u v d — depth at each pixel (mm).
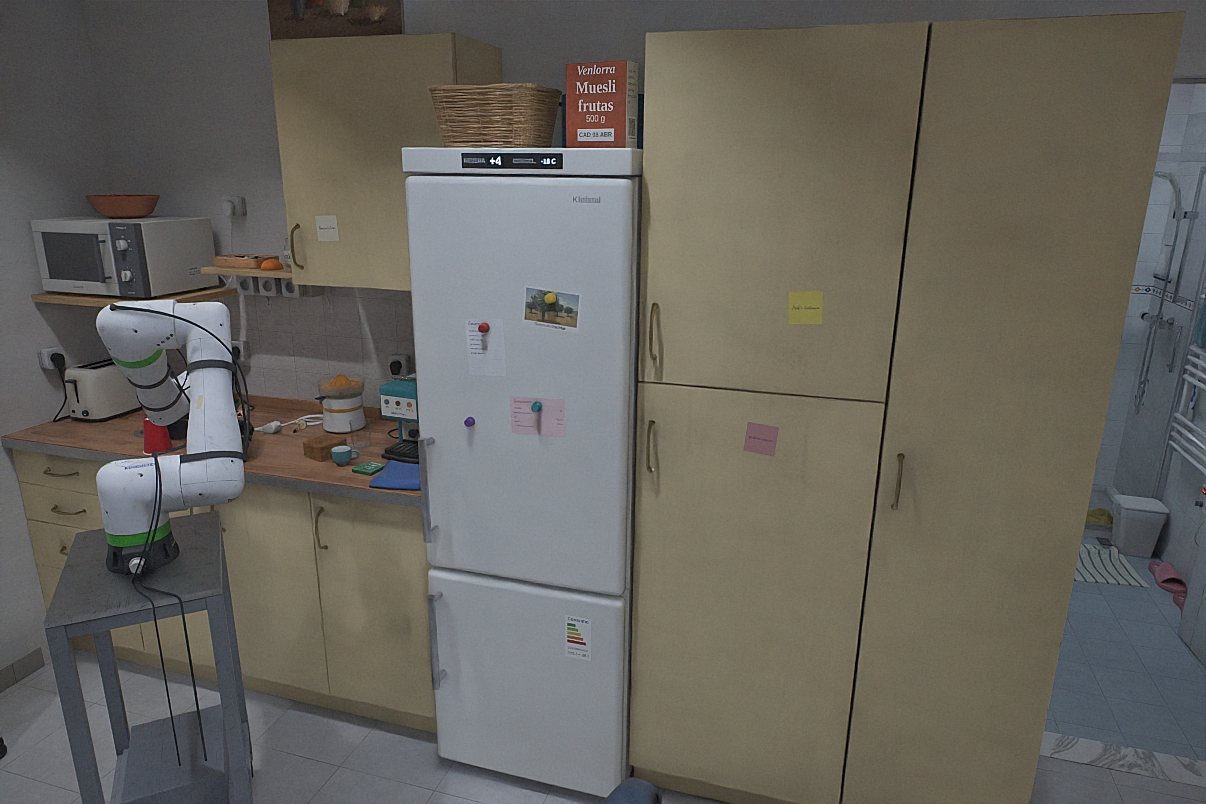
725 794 2327
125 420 2889
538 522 2103
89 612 1689
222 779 1998
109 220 2663
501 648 2252
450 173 2127
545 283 1916
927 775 2041
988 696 1937
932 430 1808
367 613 2464
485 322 1991
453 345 2037
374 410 2928
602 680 2178
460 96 1953
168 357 3170
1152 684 2899
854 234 1745
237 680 2307
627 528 2101
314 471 2425
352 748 2540
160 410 2242
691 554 2073
